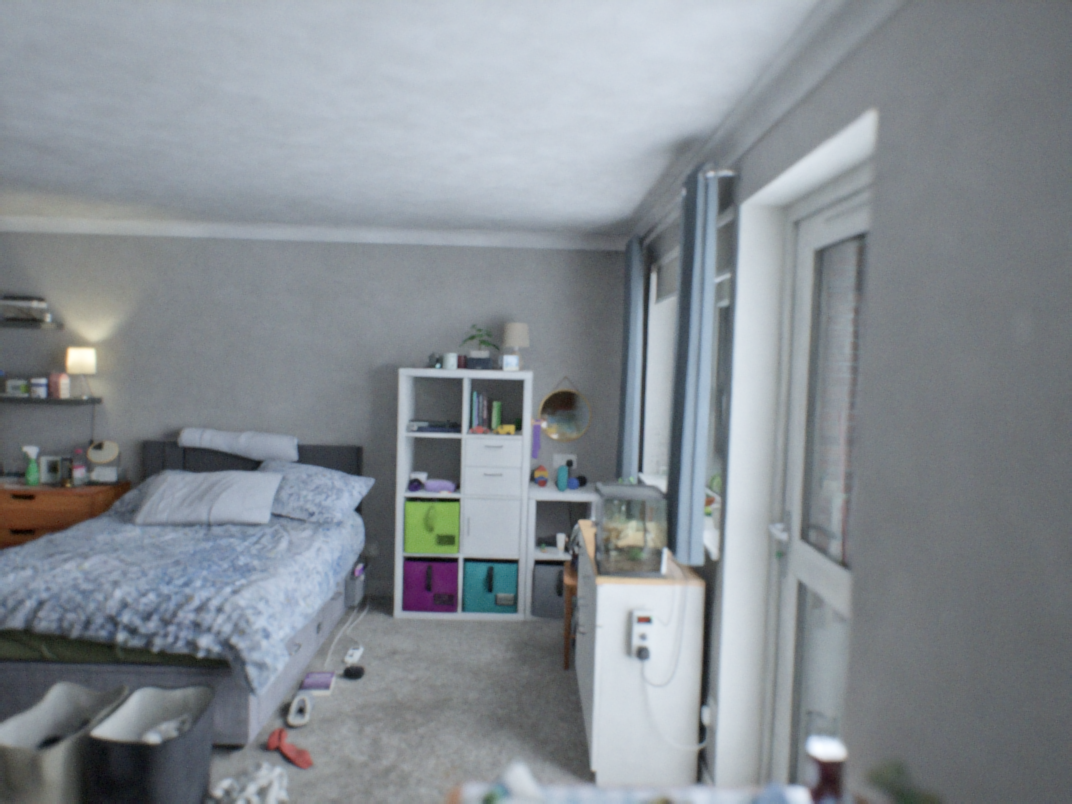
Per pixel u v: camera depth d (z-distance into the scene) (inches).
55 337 184.59
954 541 46.97
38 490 170.53
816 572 85.95
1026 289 40.83
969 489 45.55
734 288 99.20
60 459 178.51
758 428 98.72
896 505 54.38
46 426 185.76
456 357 172.38
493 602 173.21
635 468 163.59
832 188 82.45
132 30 72.35
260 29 71.24
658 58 75.24
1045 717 38.42
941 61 50.12
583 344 186.27
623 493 106.77
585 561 127.17
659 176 123.24
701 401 100.12
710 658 105.99
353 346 185.61
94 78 85.72
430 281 184.96
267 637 109.43
